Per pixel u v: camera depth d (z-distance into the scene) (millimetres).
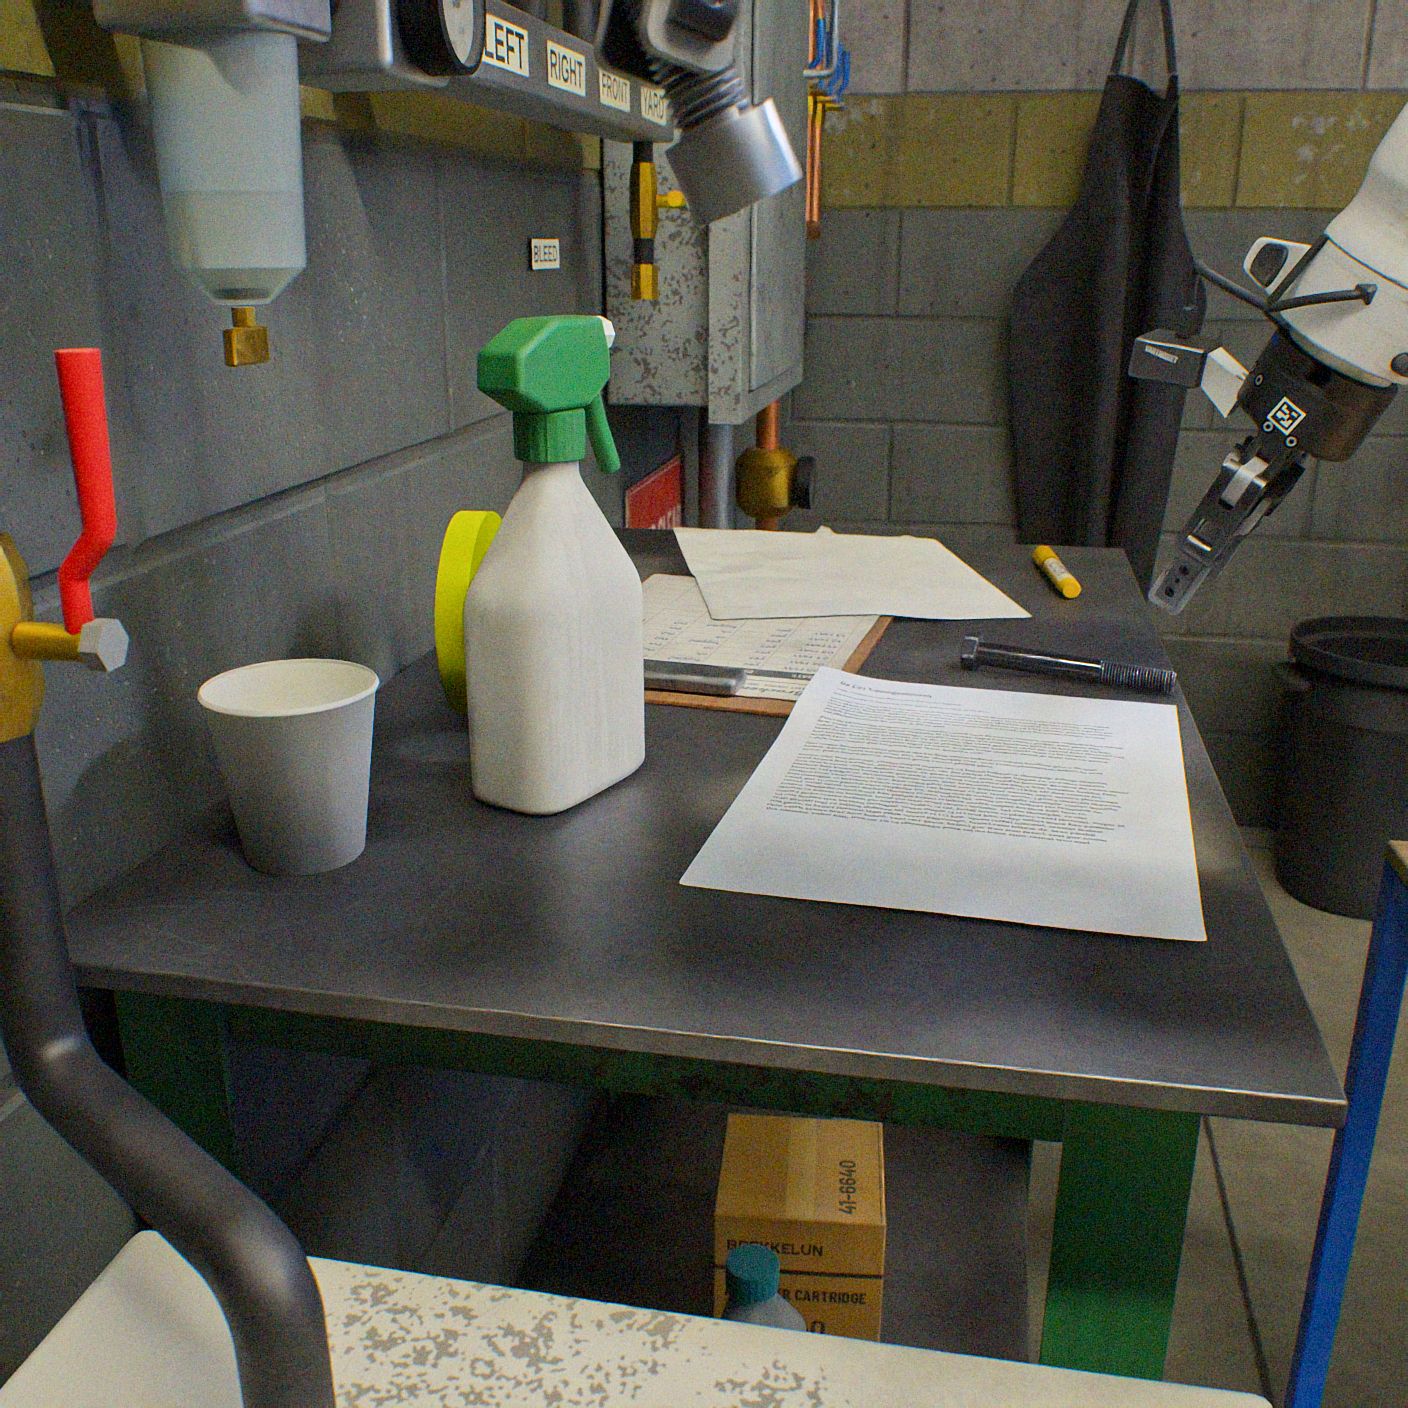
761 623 1040
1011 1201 1386
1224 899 615
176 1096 625
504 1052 587
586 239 1317
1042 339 2566
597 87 986
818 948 573
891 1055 498
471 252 1030
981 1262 1303
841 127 2562
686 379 1387
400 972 554
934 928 590
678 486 1758
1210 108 2428
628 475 1531
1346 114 2388
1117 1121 533
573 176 1273
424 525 975
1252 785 2794
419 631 979
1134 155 2438
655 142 1224
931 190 2565
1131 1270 552
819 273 2652
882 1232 1106
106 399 610
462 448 1037
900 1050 501
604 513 1444
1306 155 2421
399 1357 464
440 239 976
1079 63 2448
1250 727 2759
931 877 635
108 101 602
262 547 757
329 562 843
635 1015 524
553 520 678
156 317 644
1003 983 546
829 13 2505
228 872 642
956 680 923
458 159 1000
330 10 620
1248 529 789
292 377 775
